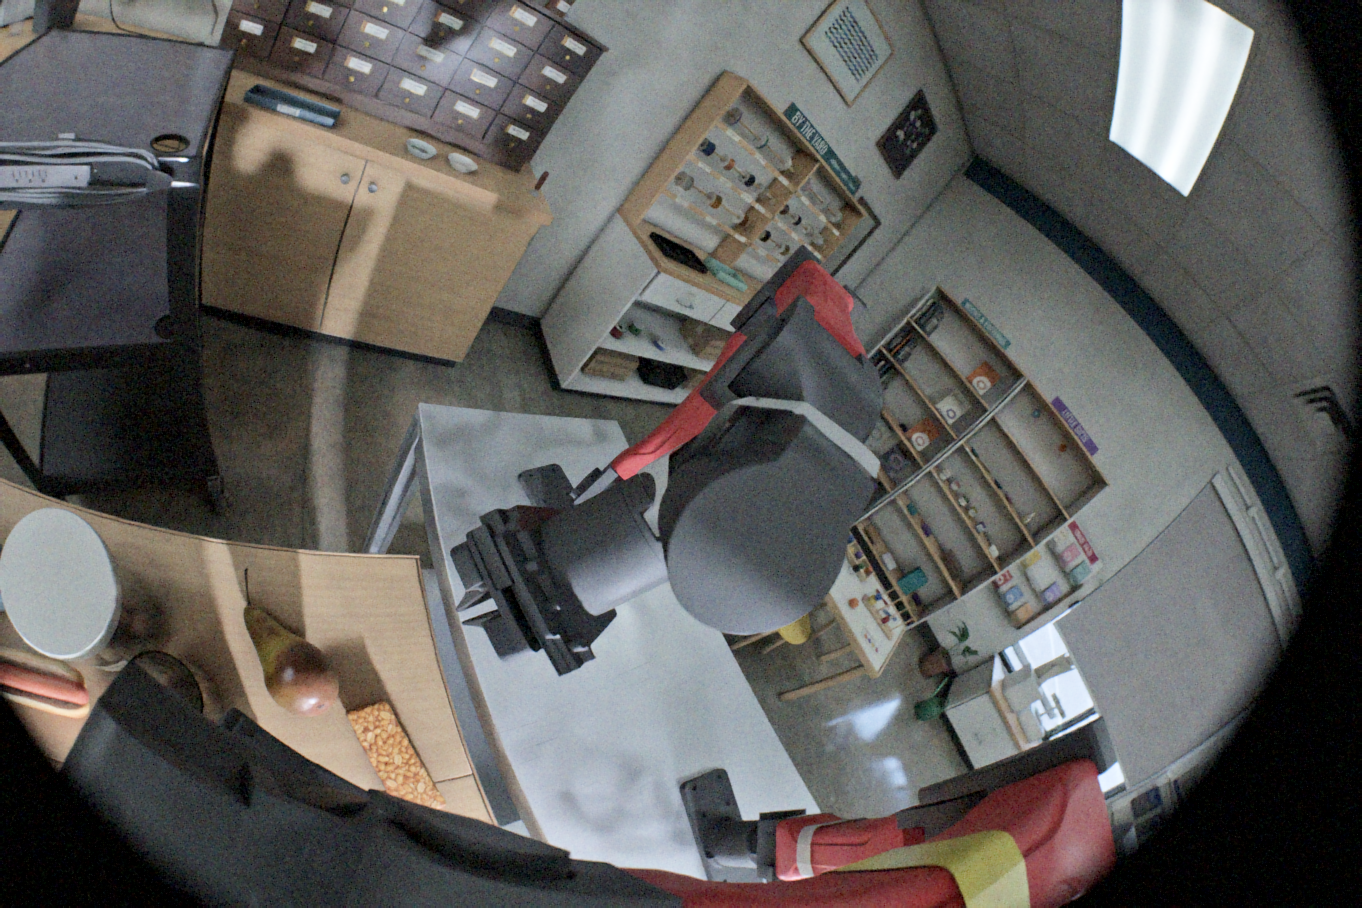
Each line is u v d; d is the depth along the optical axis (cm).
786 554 10.9
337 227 111.8
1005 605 182.4
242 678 17.3
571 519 18.6
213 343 106.2
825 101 200.4
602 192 197.6
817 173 235.4
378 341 148.5
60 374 42.8
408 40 101.6
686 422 41.9
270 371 118.5
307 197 100.6
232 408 98.8
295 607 26.0
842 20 163.7
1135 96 77.9
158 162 30.1
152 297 48.2
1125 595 117.3
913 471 276.8
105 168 23.4
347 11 86.0
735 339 42.8
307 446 111.5
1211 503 83.1
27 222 24.6
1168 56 47.2
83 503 41.1
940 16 161.9
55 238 31.2
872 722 139.0
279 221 100.6
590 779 25.3
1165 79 55.6
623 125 176.2
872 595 143.1
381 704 23.4
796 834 15.2
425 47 105.5
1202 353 110.5
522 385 204.7
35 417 36.5
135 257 48.3
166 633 14.6
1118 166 119.0
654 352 225.5
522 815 21.3
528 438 58.9
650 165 196.2
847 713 139.5
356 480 116.0
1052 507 185.0
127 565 15.4
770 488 11.3
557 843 17.9
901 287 319.1
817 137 192.6
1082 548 155.7
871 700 152.6
